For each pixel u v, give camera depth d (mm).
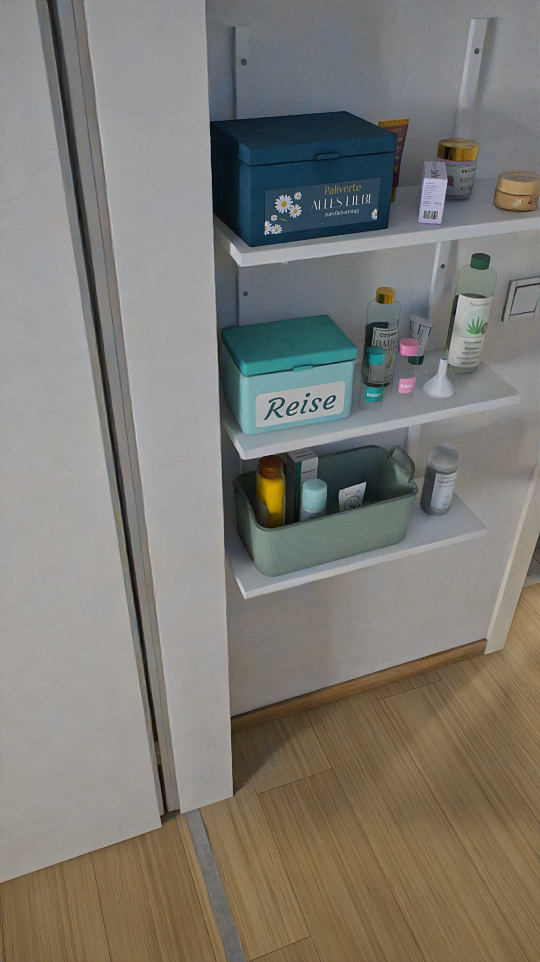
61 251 857
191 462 1125
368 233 989
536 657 2072
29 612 1159
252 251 932
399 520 1349
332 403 1152
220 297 1171
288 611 1683
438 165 1034
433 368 1316
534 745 1854
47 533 1083
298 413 1142
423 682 1999
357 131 942
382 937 1504
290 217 939
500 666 2045
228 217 990
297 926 1518
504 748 1846
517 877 1600
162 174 866
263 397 1104
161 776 1668
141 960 1465
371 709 1930
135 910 1537
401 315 1316
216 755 1612
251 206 911
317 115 1010
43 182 808
